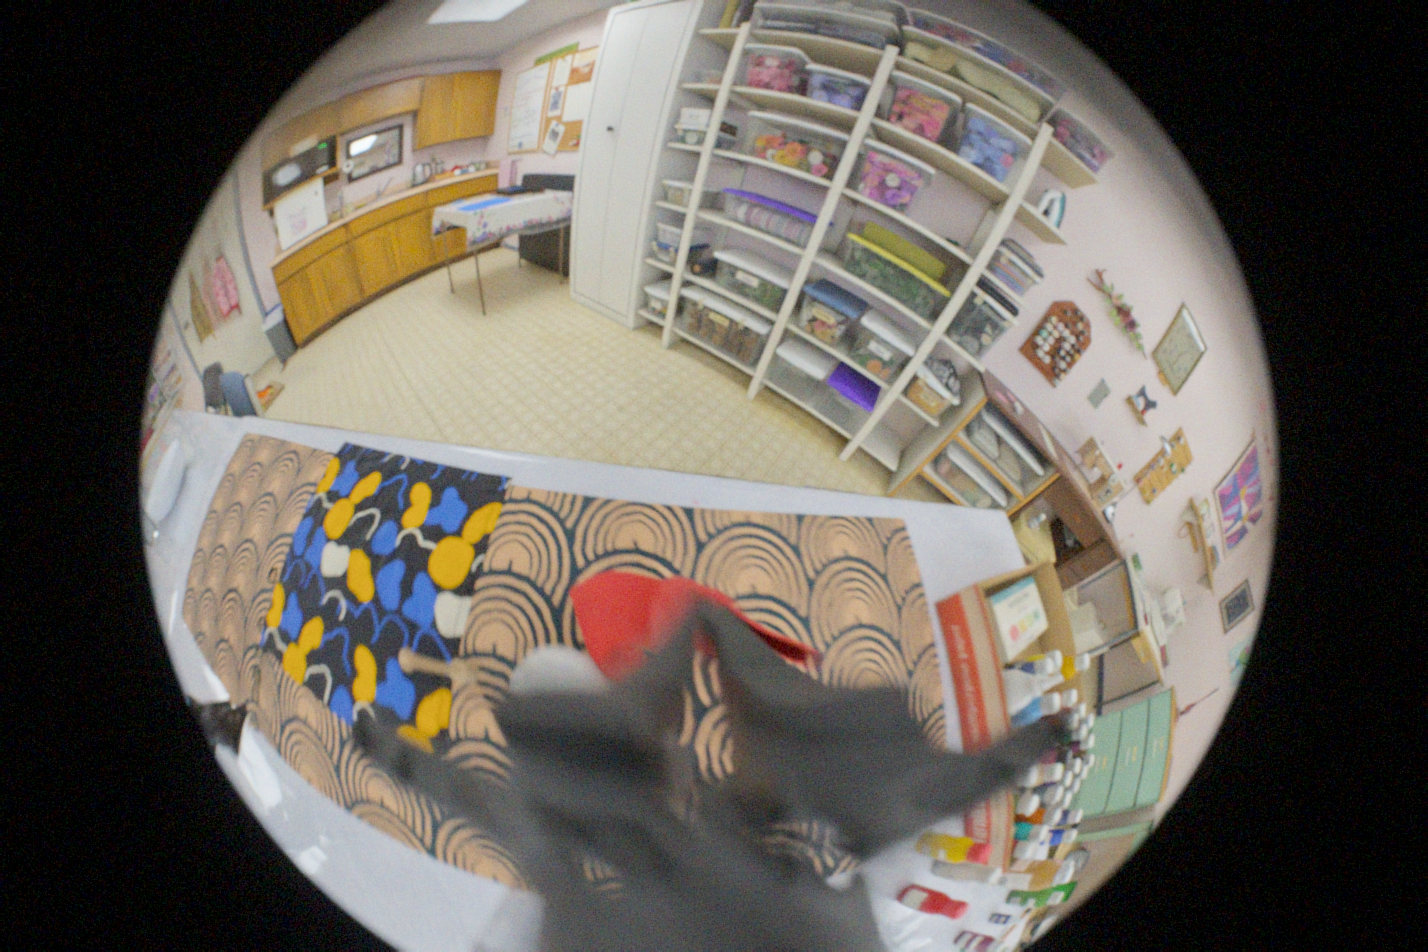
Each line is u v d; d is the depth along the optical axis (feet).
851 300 4.084
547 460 1.203
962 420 3.511
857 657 0.995
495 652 0.751
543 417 4.354
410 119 2.560
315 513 0.699
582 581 0.956
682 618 0.300
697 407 5.174
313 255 2.519
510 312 5.802
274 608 0.391
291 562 0.538
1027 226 2.010
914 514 1.504
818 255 3.711
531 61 2.808
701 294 4.947
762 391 5.840
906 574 1.256
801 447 5.197
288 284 2.214
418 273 6.188
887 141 2.378
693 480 1.312
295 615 0.451
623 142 3.427
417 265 5.828
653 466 4.306
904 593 1.196
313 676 0.382
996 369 3.646
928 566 1.325
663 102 2.700
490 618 0.805
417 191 4.133
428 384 4.178
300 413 2.924
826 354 5.024
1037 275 1.974
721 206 4.537
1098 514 2.521
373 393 3.747
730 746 0.211
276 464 0.673
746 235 4.710
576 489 1.163
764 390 5.874
